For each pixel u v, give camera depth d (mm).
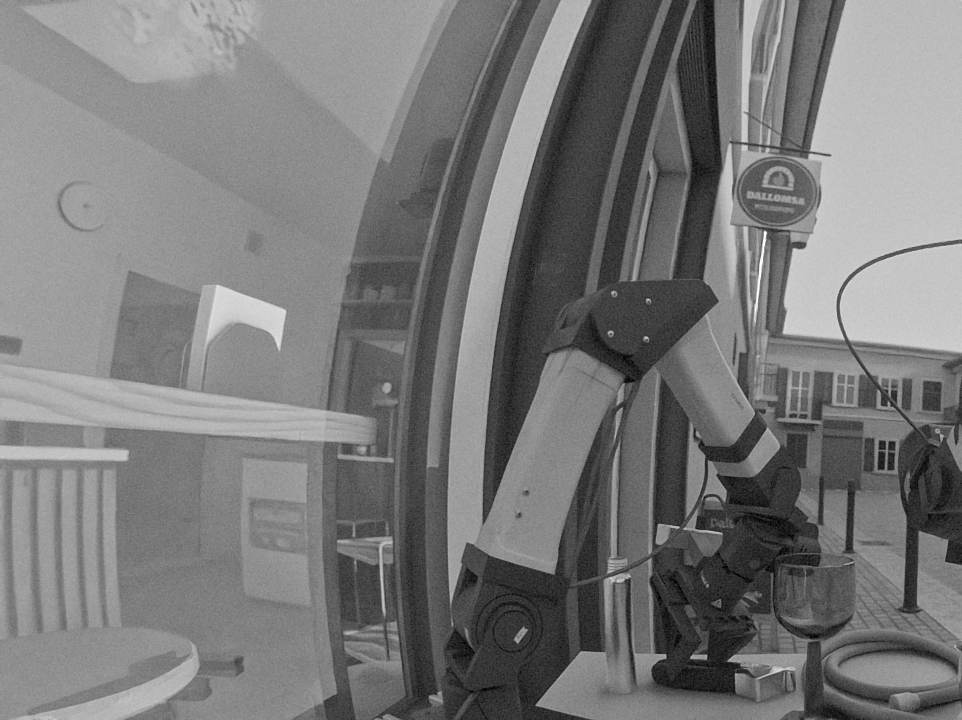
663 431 1892
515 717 311
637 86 708
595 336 376
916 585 3770
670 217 1803
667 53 853
